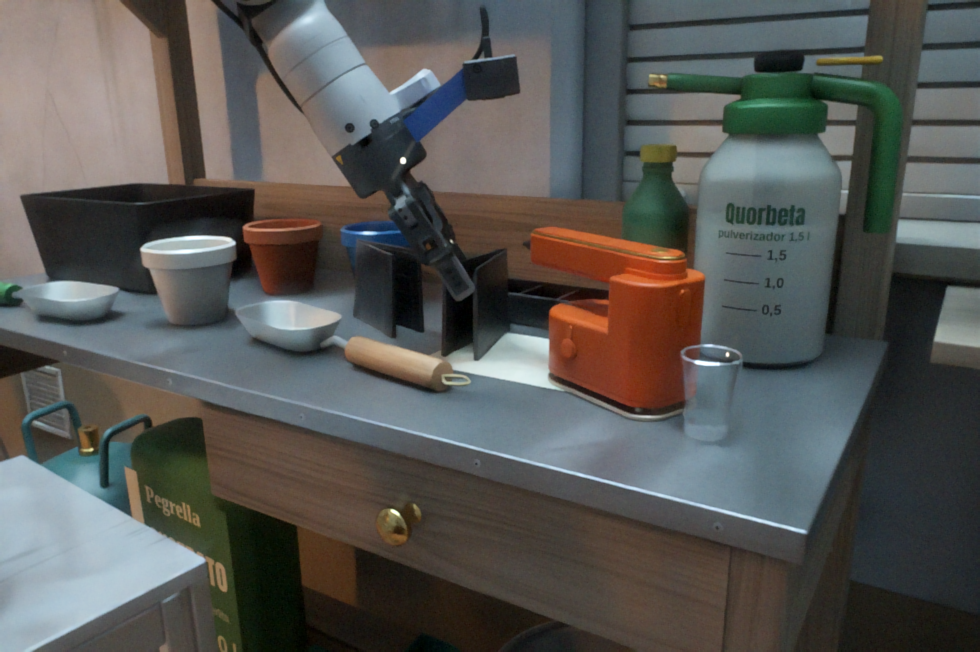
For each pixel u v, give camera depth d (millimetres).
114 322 879
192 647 612
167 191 1211
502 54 1035
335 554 1475
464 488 576
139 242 982
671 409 597
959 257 789
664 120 1069
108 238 1010
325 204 1148
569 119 1069
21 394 1980
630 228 782
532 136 1042
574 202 934
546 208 956
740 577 477
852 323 788
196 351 769
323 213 1155
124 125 1494
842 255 777
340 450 637
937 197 915
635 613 522
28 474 744
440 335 813
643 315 563
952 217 912
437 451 563
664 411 593
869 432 838
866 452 841
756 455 527
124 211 975
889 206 671
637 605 520
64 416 1880
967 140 887
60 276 1093
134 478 1187
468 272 751
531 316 835
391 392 652
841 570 857
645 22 1046
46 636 514
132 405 1720
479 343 725
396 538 582
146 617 569
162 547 617
